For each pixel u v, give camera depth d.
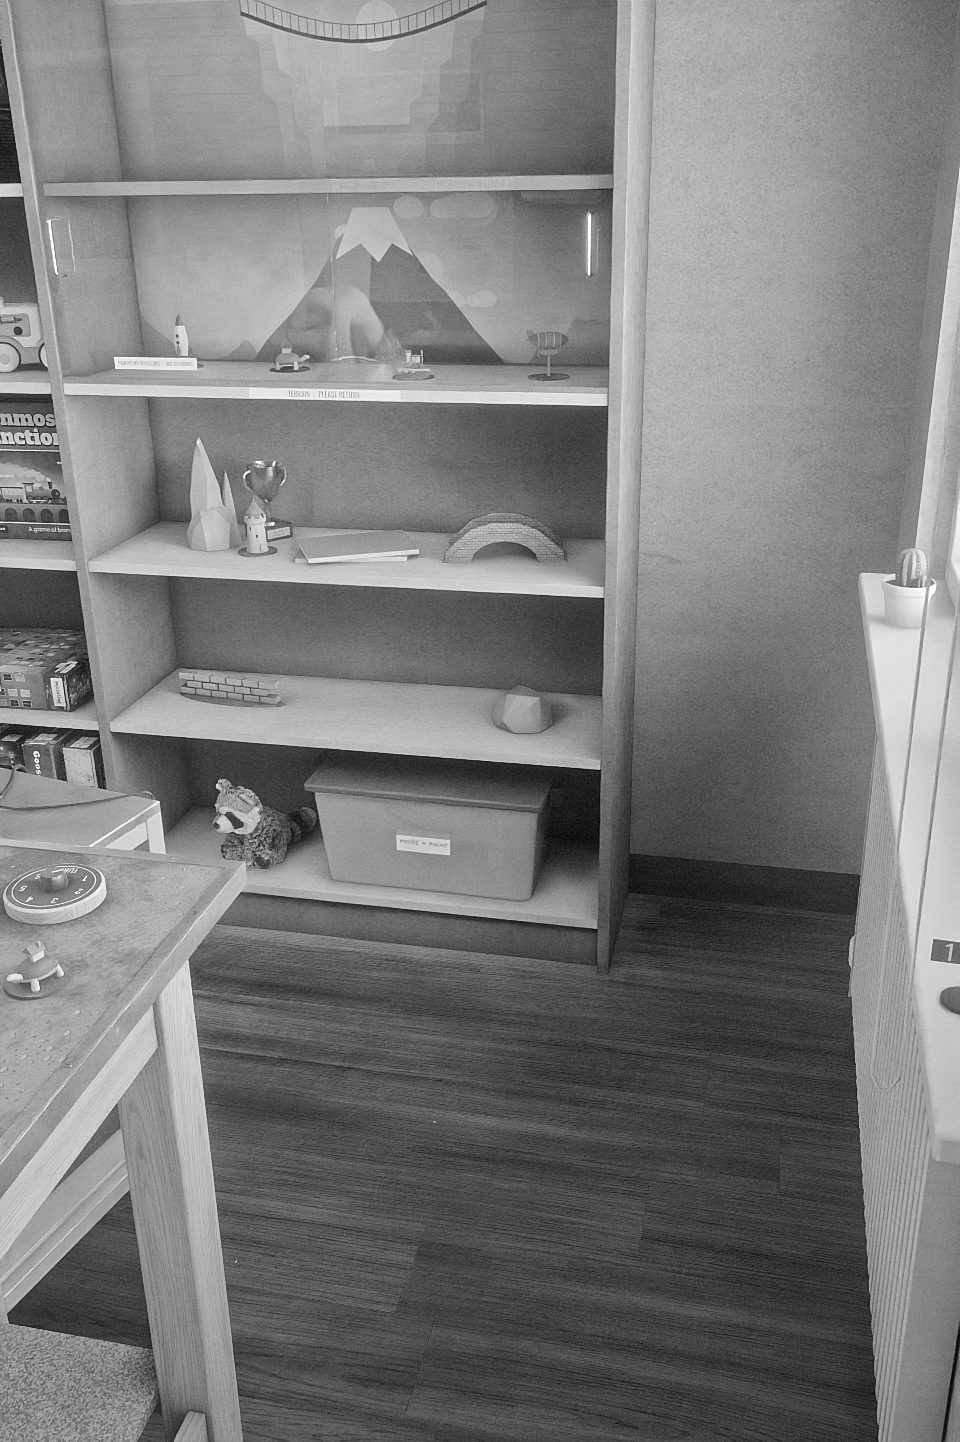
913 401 2.582
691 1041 2.588
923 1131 1.347
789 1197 2.194
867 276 2.519
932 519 2.321
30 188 2.443
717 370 2.644
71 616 3.178
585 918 2.773
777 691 2.868
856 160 2.450
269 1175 2.262
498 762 2.913
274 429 2.885
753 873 3.041
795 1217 2.152
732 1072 2.498
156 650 3.049
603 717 2.585
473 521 2.707
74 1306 2.009
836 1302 1.992
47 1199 1.913
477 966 2.845
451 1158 2.293
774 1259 2.071
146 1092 1.418
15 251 2.864
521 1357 1.908
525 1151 2.306
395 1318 1.976
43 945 1.212
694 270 2.583
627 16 2.119
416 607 2.968
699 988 2.755
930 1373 1.387
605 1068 2.515
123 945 1.275
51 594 3.167
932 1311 1.356
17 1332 1.684
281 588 3.025
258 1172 2.269
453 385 2.408
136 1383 1.610
